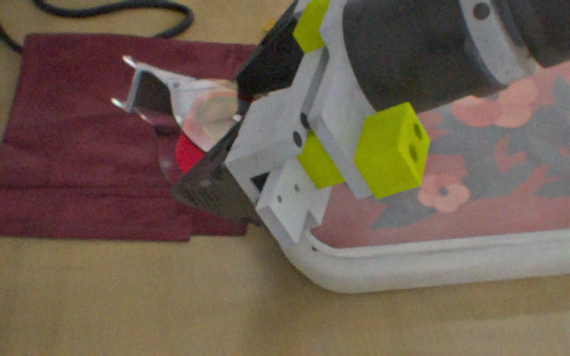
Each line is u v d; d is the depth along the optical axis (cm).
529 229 53.5
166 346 53.7
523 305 55.4
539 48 36.0
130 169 60.8
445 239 53.0
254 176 36.2
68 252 57.5
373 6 38.5
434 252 52.6
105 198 59.7
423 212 54.1
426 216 54.0
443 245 52.6
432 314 55.0
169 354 53.4
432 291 56.0
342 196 54.8
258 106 38.6
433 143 57.3
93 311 55.0
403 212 54.1
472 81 36.3
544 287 56.2
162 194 59.8
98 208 59.2
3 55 67.6
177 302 55.4
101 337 54.0
